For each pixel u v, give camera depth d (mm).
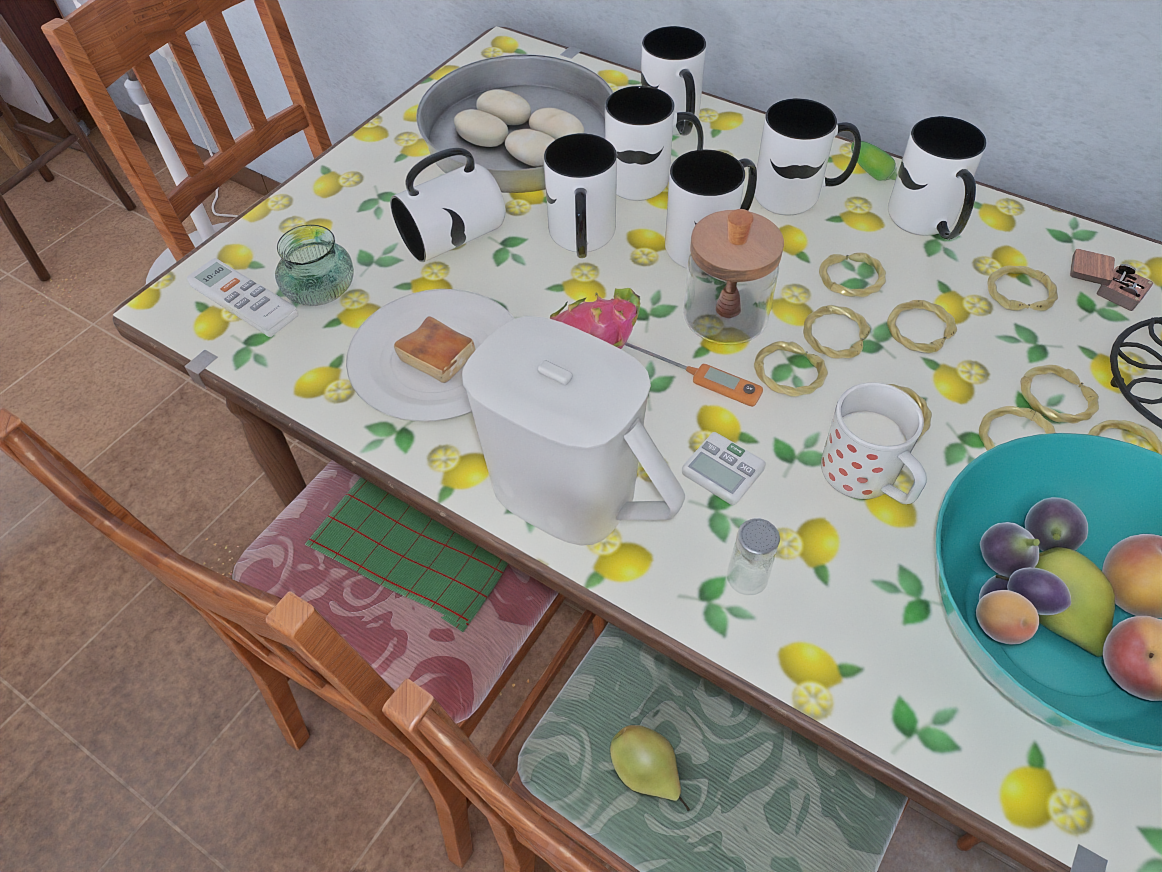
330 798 1427
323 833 1395
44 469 735
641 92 1114
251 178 2352
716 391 952
